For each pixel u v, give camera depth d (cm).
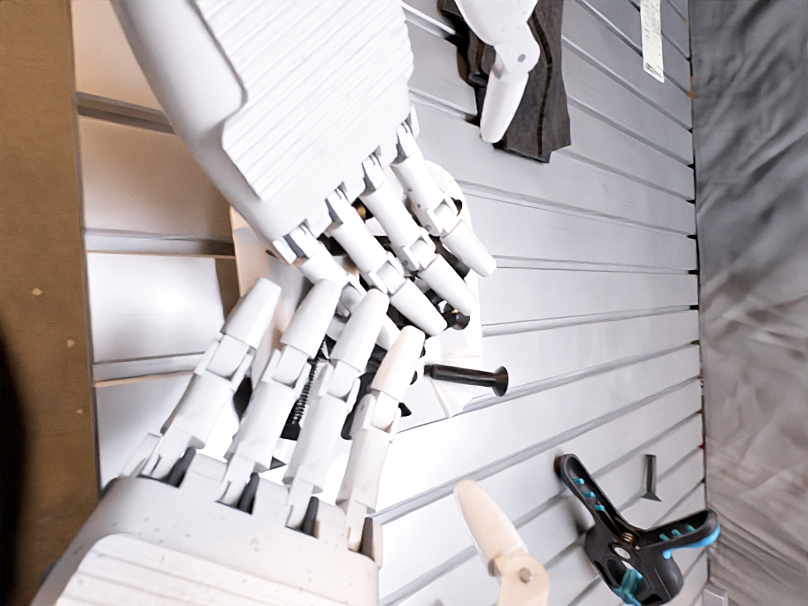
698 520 34.2
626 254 51.3
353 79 12.4
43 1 78.4
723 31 64.5
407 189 18.3
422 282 29.8
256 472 12.4
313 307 15.3
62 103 80.0
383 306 16.6
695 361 67.0
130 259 18.7
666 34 61.4
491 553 11.7
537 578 10.8
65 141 80.2
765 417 63.5
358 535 13.0
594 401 45.6
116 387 18.3
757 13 61.3
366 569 11.6
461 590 31.9
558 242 41.5
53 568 8.6
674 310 64.8
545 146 37.5
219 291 21.1
